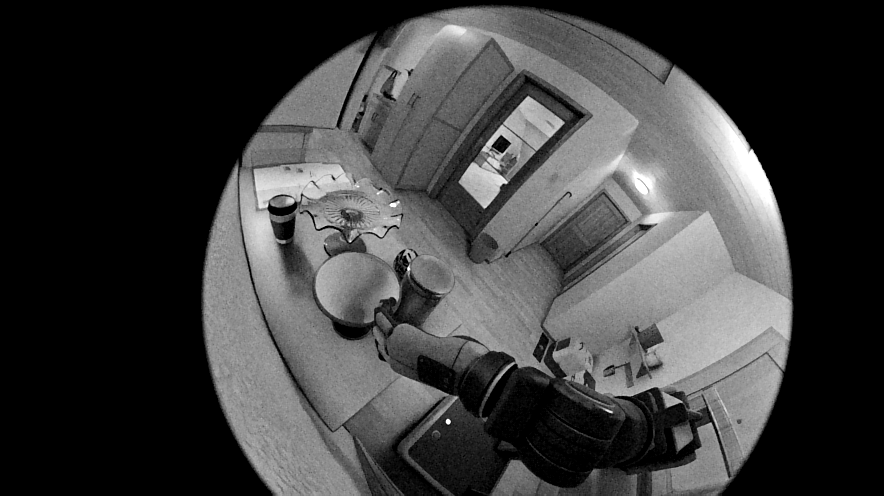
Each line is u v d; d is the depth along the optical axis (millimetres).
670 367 1216
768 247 548
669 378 1146
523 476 1142
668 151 1078
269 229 255
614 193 3435
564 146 1529
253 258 212
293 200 239
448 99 1313
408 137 1595
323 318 290
